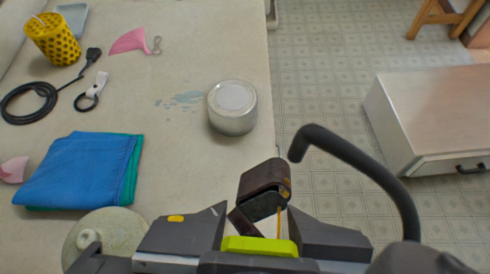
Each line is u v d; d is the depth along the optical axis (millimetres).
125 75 559
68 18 657
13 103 534
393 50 1646
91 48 583
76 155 441
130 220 332
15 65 588
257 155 454
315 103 1472
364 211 1172
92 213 337
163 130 487
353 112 1432
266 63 559
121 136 460
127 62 577
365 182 1237
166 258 143
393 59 1609
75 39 578
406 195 77
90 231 295
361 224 1146
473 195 1186
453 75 1245
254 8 650
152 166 452
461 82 1223
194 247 149
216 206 210
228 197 420
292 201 1209
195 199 421
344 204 1191
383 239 1112
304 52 1669
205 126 487
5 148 482
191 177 439
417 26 1604
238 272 125
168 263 140
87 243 288
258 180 243
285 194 229
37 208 411
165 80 547
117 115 508
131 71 563
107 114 510
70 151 446
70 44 555
